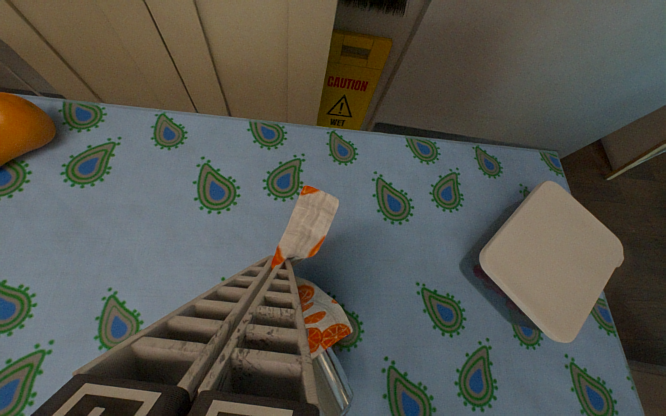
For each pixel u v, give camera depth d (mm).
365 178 398
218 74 494
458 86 903
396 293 347
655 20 666
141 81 516
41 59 466
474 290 364
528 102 949
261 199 362
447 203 405
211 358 68
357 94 1031
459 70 843
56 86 526
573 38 723
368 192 391
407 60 822
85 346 278
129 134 366
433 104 990
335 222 367
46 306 285
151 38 421
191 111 583
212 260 326
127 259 312
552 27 700
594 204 1519
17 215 310
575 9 655
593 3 640
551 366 345
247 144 388
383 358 318
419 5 755
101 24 409
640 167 1680
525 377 335
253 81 507
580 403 334
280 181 376
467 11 677
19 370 264
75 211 322
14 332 273
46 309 284
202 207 346
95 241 314
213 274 321
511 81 869
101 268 305
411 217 388
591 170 1606
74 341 278
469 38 743
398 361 319
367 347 319
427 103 988
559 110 975
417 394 310
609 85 858
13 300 282
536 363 343
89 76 509
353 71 939
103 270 305
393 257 363
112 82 521
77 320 285
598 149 1678
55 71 490
